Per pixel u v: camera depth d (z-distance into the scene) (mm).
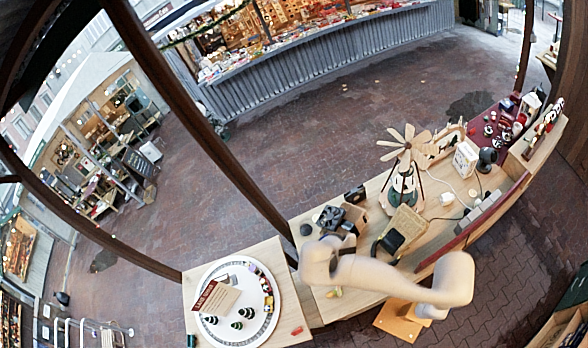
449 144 1112
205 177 3216
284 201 2421
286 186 2550
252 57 3181
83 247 3399
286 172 2694
